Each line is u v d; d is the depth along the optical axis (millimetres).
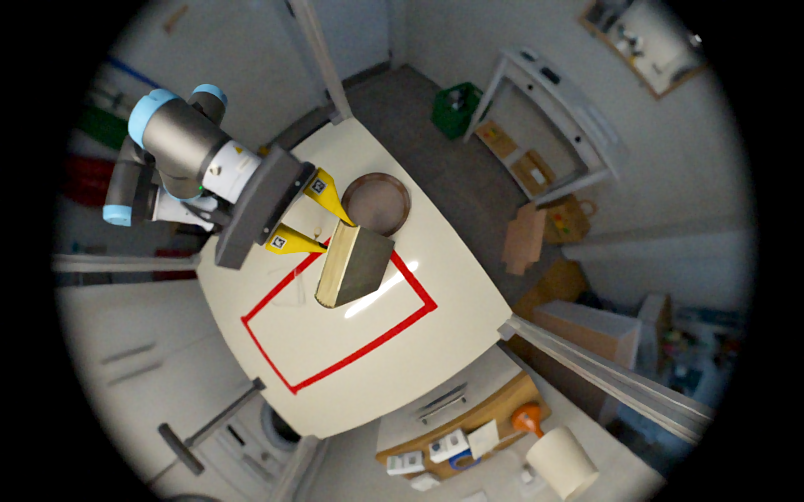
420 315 460
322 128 522
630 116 343
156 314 341
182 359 362
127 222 90
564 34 335
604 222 801
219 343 605
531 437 306
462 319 458
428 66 1252
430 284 469
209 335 574
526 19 404
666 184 317
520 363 644
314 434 407
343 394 432
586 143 509
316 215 489
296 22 558
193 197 142
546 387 441
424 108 1380
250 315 457
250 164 128
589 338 623
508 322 437
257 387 404
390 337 454
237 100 772
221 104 138
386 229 478
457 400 429
